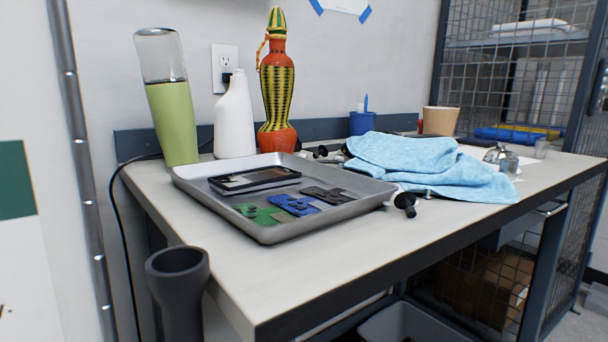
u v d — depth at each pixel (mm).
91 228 277
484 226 464
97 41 645
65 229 273
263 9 838
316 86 996
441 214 467
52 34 240
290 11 885
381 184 511
